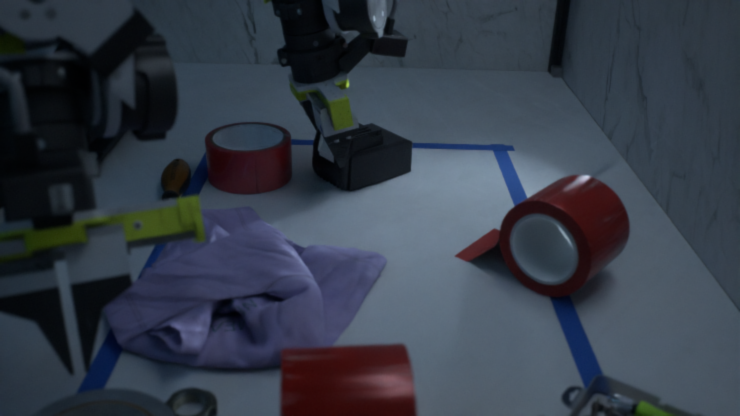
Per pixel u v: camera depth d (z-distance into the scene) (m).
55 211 0.369
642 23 0.929
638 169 0.933
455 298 0.676
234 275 0.643
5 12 0.399
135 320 0.609
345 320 0.633
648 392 0.566
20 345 0.599
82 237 0.440
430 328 0.634
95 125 0.492
